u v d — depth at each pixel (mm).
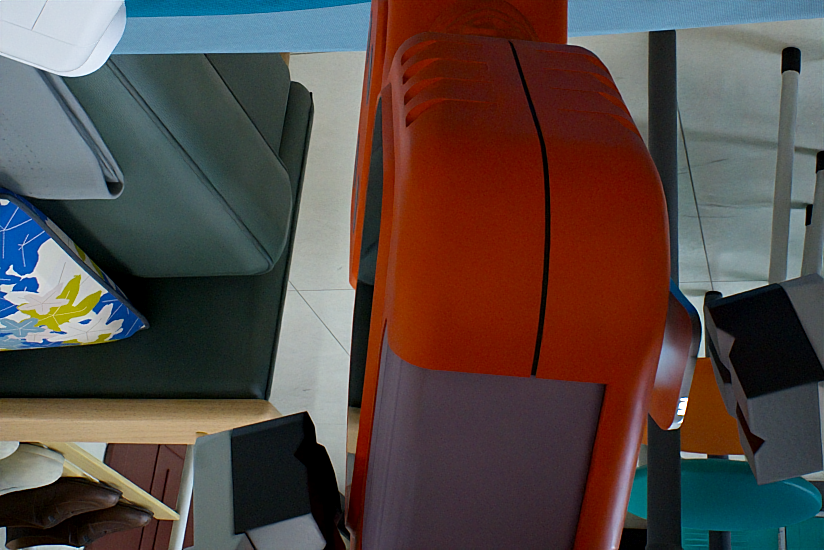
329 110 1999
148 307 1549
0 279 1322
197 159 1301
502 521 144
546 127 146
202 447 165
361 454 160
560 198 136
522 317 133
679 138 1960
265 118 1558
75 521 2156
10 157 1252
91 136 1233
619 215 136
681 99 1869
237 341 1491
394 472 143
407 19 204
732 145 1961
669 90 1658
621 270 134
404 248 136
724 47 1751
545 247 134
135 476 2711
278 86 1603
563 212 136
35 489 2078
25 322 1403
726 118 1899
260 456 161
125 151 1262
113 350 1532
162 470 2825
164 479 2832
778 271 1623
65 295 1381
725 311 160
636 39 1756
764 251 2245
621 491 142
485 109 150
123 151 1263
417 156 140
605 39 1764
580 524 144
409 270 134
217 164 1334
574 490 143
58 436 1552
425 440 140
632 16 337
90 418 1485
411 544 146
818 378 150
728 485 1898
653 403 174
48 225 1331
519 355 134
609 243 135
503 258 133
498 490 143
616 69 1822
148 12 357
